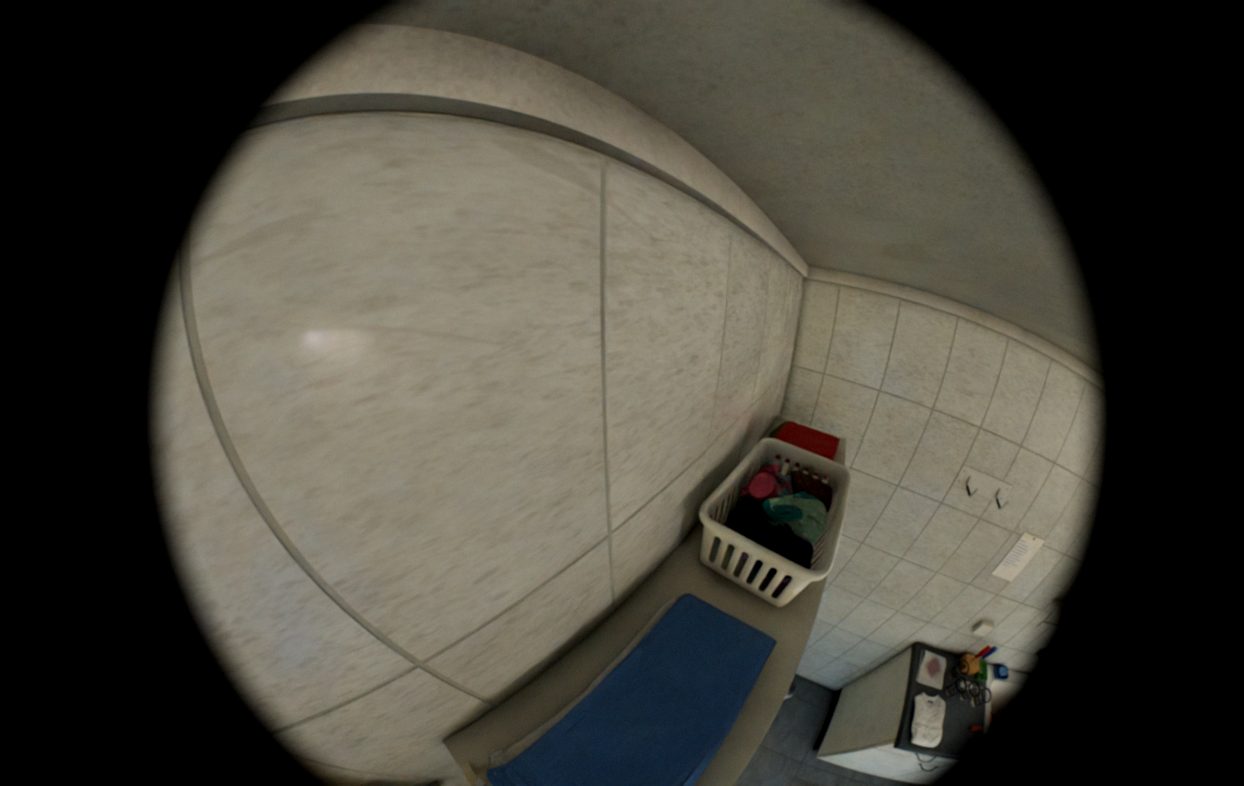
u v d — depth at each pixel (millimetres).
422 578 116
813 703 981
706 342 290
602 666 259
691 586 369
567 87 77
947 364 490
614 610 336
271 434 51
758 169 177
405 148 56
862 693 735
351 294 66
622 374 199
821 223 282
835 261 515
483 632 160
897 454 673
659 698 199
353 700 70
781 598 303
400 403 94
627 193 147
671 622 285
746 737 162
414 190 68
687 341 257
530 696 214
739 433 519
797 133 107
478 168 82
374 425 87
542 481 170
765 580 360
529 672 224
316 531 69
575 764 129
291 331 51
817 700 991
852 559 861
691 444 339
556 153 103
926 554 619
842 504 347
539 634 217
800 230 344
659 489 308
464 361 112
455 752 126
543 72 65
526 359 137
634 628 310
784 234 394
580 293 149
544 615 214
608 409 199
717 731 155
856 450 778
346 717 60
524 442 151
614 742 152
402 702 102
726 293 299
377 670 90
